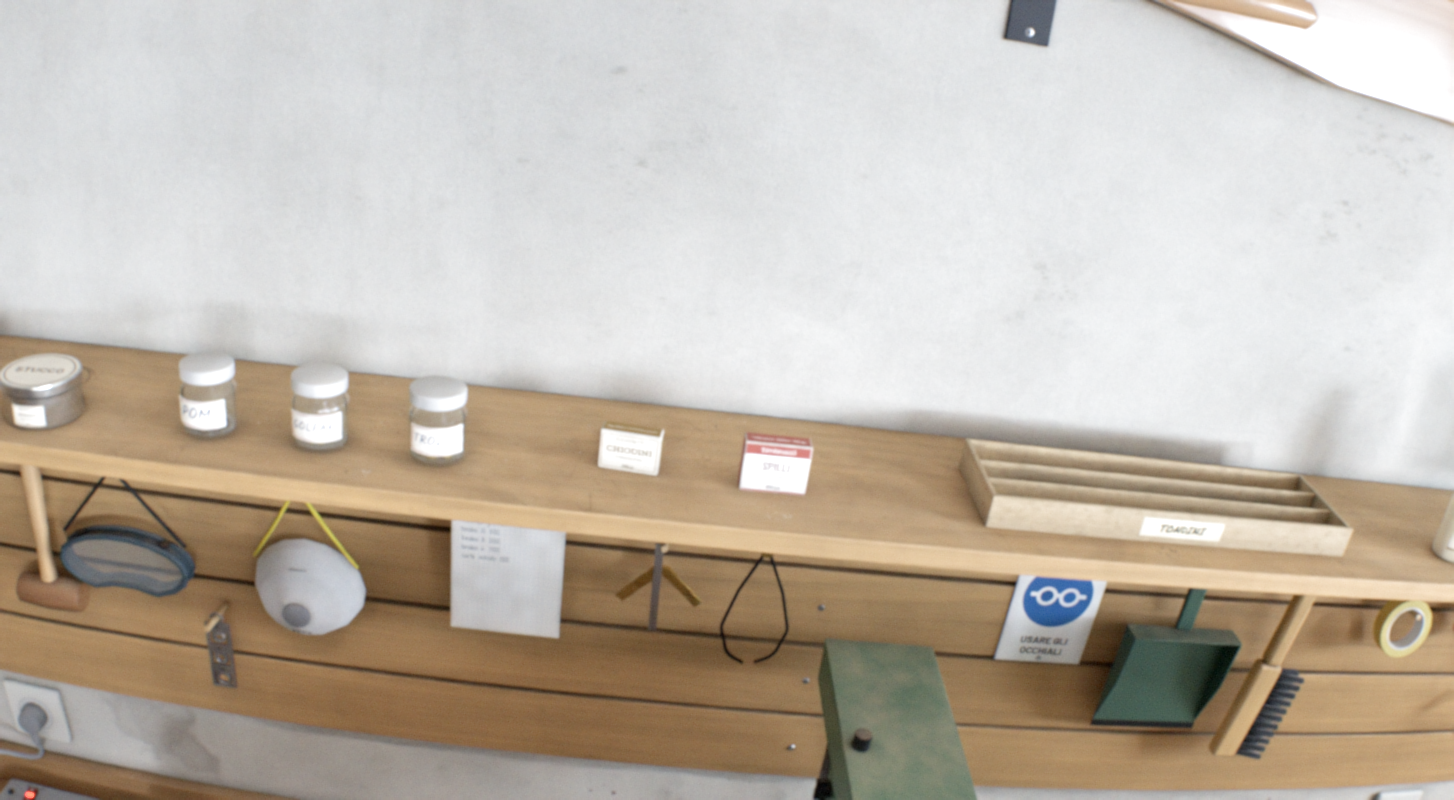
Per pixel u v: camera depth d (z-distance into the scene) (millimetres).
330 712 1176
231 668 1106
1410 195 968
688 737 1195
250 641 1134
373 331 1010
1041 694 1184
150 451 833
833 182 961
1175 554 899
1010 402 1054
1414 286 1009
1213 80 924
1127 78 924
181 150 930
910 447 1029
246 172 942
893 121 939
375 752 1226
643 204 966
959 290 1006
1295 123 940
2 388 819
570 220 971
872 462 989
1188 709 1164
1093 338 1028
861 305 1010
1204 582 887
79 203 946
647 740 1196
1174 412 1063
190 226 961
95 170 934
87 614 1119
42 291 981
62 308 989
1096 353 1035
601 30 901
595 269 990
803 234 981
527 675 1155
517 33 900
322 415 855
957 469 998
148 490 1064
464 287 994
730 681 1163
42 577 1049
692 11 897
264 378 985
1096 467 1003
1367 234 986
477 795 1256
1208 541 917
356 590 1080
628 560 1096
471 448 915
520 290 997
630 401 1046
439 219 967
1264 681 1137
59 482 1049
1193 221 980
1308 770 1259
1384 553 946
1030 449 993
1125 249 991
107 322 997
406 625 1126
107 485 1060
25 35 875
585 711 1177
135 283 982
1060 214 976
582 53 909
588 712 1178
